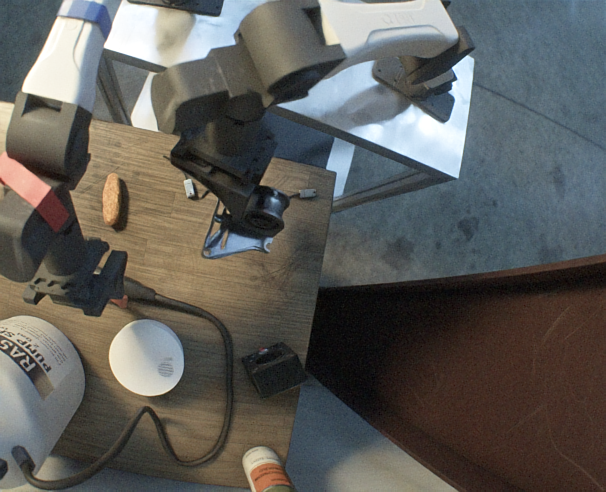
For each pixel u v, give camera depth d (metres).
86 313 0.397
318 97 0.805
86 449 0.567
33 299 0.396
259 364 0.601
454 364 0.792
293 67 0.318
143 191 0.660
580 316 0.515
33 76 0.308
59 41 0.312
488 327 0.725
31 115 0.312
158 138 0.677
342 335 1.395
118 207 0.627
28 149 0.313
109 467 0.572
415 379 0.914
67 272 0.399
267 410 0.666
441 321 0.882
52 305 0.593
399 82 0.849
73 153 0.332
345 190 1.750
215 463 0.626
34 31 1.464
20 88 1.428
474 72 2.040
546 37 2.296
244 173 0.454
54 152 0.318
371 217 1.766
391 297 1.135
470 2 2.122
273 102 0.359
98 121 0.652
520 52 2.183
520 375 0.603
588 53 2.444
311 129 1.474
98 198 0.638
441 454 0.673
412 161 0.856
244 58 0.361
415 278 1.788
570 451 0.433
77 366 0.554
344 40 0.342
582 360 0.483
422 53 0.448
